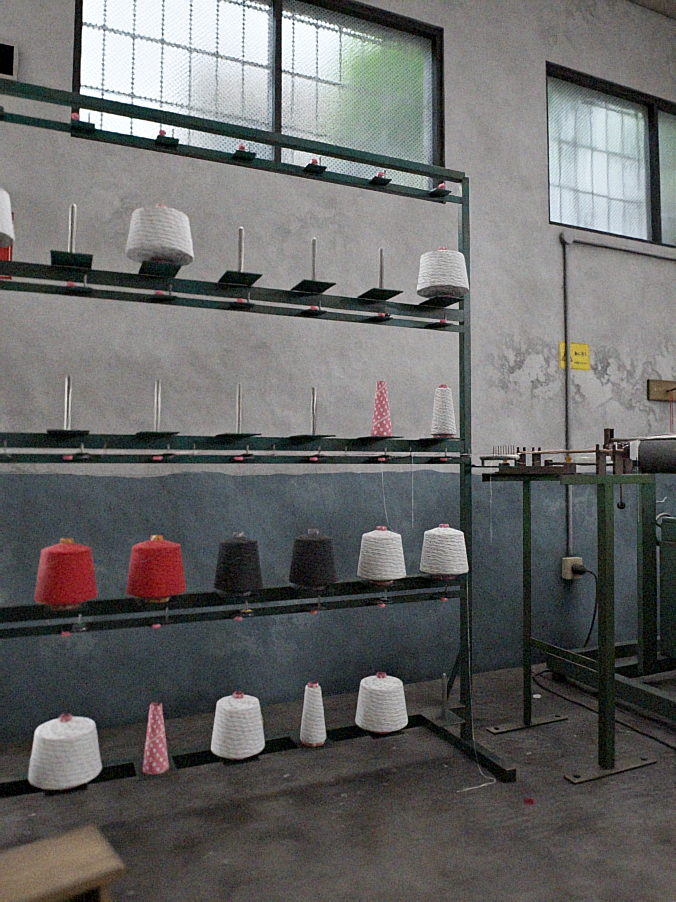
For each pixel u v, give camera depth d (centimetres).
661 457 249.6
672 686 276.7
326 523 269.6
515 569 306.7
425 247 292.7
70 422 162.6
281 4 271.1
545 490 315.2
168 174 248.4
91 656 232.2
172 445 179.7
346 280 276.7
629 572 335.3
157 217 165.8
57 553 156.1
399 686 191.3
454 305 297.8
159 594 163.1
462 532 203.8
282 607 190.1
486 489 301.6
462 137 302.7
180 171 250.3
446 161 298.7
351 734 198.0
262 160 192.0
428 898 140.9
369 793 187.4
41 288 167.2
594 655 295.3
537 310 316.8
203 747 182.4
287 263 266.5
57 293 168.7
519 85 317.2
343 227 277.0
